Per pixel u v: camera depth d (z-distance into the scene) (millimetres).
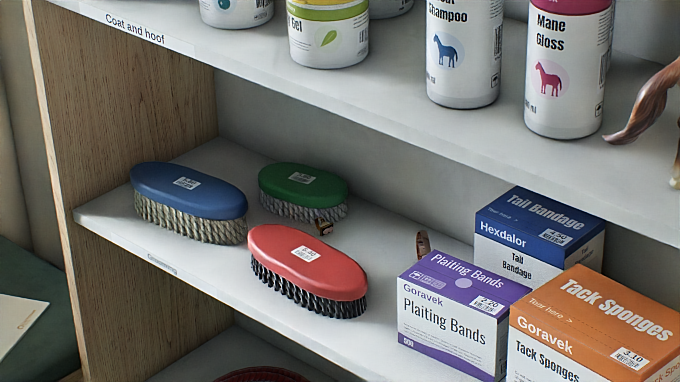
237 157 1856
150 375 1976
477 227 1470
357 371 1452
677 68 1079
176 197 1659
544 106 1193
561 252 1398
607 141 1121
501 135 1218
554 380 1318
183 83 1825
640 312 1310
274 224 1617
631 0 1337
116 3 1522
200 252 1647
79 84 1685
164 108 1813
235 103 1857
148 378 1975
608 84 1303
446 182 1628
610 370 1251
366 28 1356
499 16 1230
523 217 1451
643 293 1482
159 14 1490
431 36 1244
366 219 1703
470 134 1222
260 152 1863
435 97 1270
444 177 1627
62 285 2211
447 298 1392
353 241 1658
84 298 1818
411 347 1463
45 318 2131
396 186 1695
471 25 1216
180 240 1672
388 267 1606
